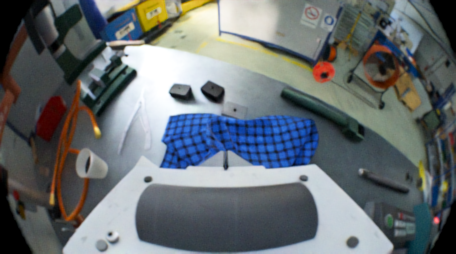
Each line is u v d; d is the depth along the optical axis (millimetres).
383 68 1100
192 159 210
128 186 67
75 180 194
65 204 156
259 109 289
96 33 473
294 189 51
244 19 1610
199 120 256
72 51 377
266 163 226
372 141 258
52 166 192
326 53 1675
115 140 249
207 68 344
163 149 246
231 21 1710
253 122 250
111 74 309
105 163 219
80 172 163
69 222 112
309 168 92
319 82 1603
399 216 110
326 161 239
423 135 1274
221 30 1923
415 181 179
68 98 314
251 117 280
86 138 246
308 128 239
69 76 323
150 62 364
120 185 66
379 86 1340
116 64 313
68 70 321
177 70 342
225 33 1936
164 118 275
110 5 1415
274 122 260
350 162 235
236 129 246
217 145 167
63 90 341
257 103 296
